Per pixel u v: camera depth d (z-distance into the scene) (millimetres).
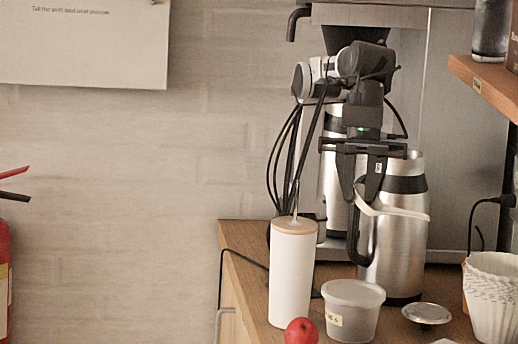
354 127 2367
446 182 3032
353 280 2980
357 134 2426
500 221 3161
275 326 2703
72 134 3241
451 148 3015
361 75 2460
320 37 3252
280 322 2692
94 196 3280
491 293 2644
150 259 3330
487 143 3021
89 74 3076
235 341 3106
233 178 3306
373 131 2429
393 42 3273
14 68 3056
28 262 3299
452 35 2959
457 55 2760
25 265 3300
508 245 3104
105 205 3288
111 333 3362
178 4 3198
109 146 3257
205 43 3226
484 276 2651
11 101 3208
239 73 3250
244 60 3245
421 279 2870
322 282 2956
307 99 2746
